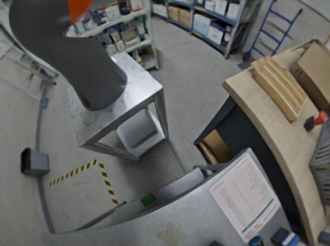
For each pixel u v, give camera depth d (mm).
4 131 647
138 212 657
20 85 1066
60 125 1318
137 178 967
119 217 642
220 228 179
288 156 178
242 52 1534
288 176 169
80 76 276
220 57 1549
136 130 898
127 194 908
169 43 1811
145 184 938
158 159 1026
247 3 878
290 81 231
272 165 284
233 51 1615
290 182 163
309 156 158
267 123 223
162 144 1082
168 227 197
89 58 259
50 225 683
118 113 380
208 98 1245
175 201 224
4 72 709
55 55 187
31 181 806
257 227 153
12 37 773
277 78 240
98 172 1013
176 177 941
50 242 153
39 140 1255
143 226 201
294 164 165
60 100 1543
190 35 1901
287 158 177
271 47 1002
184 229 191
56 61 202
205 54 1598
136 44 1081
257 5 772
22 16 69
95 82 317
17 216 373
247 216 175
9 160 609
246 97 261
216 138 865
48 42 154
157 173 973
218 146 836
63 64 219
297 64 241
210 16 1423
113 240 184
